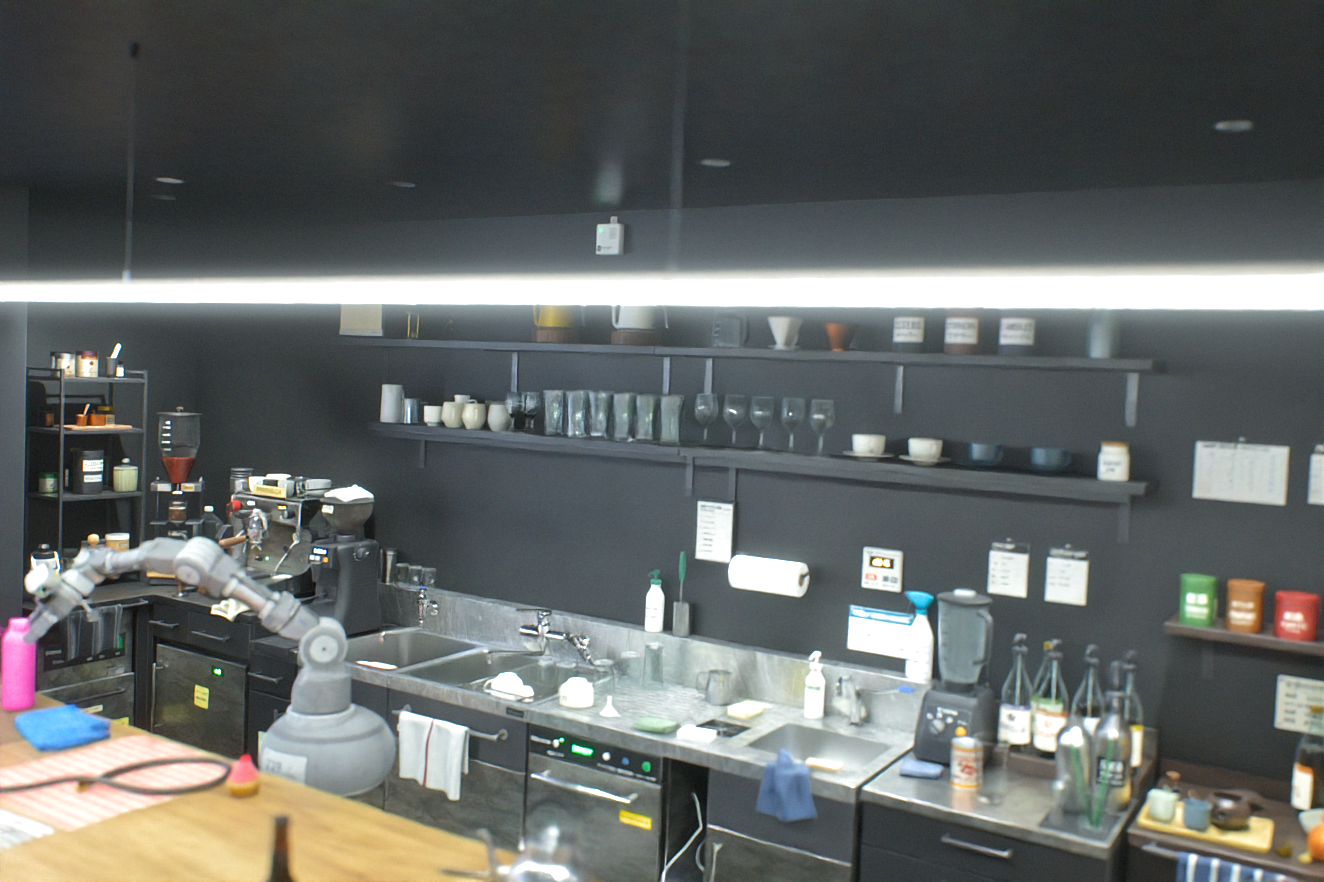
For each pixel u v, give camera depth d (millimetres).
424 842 2184
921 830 2810
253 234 4950
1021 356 3027
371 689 3782
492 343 3981
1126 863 2771
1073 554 3169
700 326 3785
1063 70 1986
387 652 4287
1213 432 2980
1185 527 3020
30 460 4565
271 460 4916
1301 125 2304
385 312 4264
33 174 3680
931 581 3387
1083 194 3140
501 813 3495
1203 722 3006
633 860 3244
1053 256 3185
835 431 3539
